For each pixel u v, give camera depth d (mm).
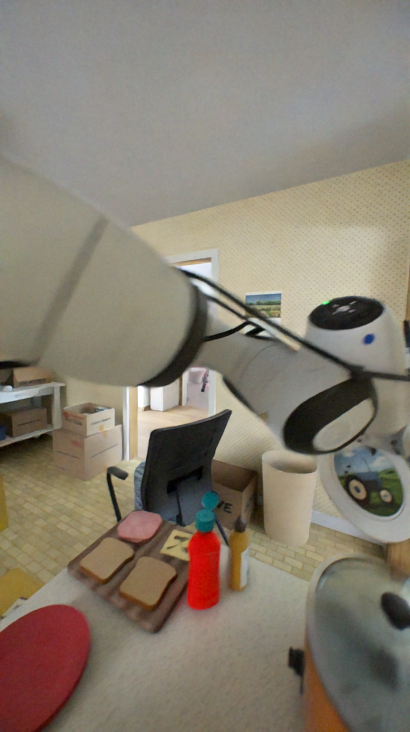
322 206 1725
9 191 115
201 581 568
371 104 1156
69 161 1575
